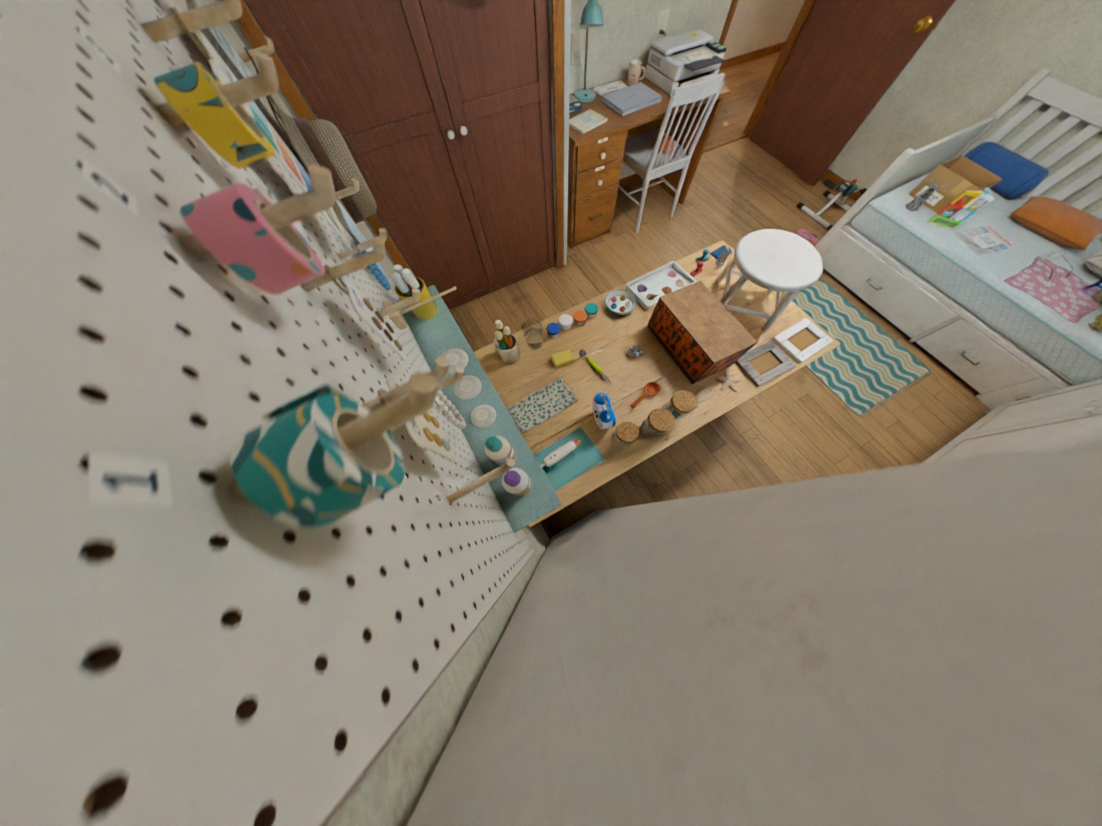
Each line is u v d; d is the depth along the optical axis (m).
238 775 0.070
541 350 1.137
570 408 1.048
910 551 0.095
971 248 1.701
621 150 1.870
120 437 0.084
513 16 1.109
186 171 0.188
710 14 1.898
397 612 0.152
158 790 0.059
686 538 0.240
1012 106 1.781
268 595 0.098
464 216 1.639
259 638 0.089
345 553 0.139
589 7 1.452
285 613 0.100
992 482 0.104
